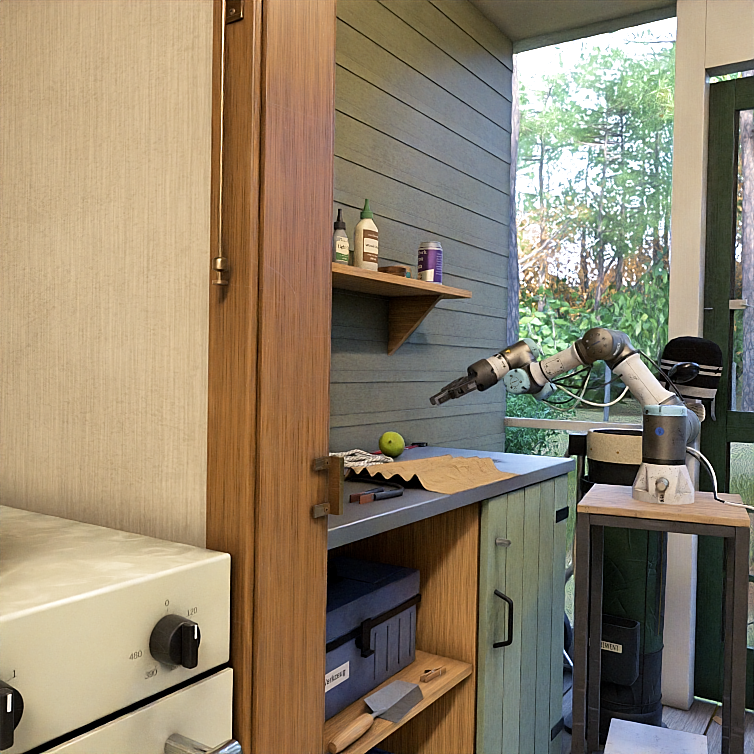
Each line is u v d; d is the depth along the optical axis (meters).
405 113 2.163
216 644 0.662
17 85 0.901
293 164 0.715
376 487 1.434
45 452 0.873
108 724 0.564
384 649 1.442
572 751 1.563
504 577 1.603
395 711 1.321
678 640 2.393
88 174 0.826
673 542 2.400
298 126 0.720
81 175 0.833
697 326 2.356
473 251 2.554
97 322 0.818
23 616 0.509
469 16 2.484
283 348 0.709
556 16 2.574
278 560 0.711
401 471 1.493
